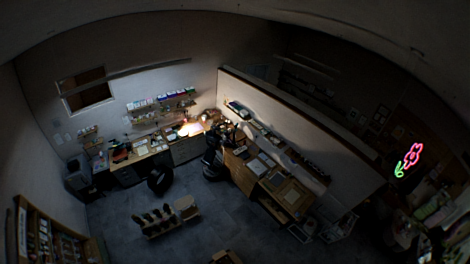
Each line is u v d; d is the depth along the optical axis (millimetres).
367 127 3474
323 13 874
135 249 1892
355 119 3663
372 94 3092
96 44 1672
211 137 2842
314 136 2185
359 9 428
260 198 3034
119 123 2749
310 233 2097
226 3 1460
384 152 3063
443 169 1142
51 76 1275
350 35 1466
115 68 2151
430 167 1607
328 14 841
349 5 448
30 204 516
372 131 3352
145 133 3339
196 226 2573
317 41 3939
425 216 1449
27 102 994
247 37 3661
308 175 2484
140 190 2984
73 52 1427
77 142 2167
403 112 2348
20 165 621
